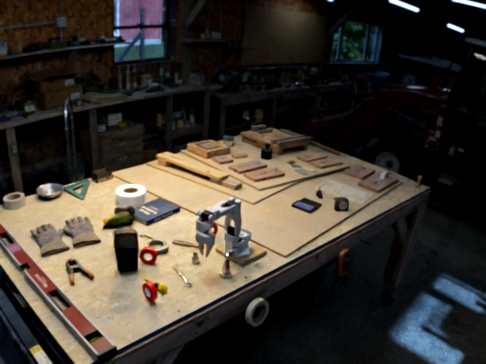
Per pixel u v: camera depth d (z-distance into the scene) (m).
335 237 1.966
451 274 3.594
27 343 1.314
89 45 4.027
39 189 2.167
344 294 3.246
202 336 2.773
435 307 3.169
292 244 1.859
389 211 2.308
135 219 1.984
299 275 1.857
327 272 2.905
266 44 6.368
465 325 2.996
